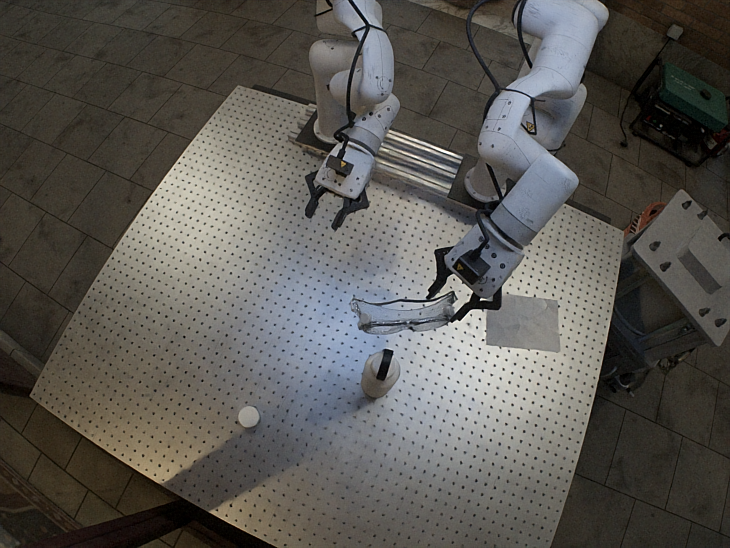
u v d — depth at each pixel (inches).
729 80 84.10
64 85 97.76
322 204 45.34
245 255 42.83
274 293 41.48
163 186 45.59
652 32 85.66
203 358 39.08
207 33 105.07
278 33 105.14
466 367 39.59
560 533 64.28
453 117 95.52
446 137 93.08
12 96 96.70
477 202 44.61
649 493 66.65
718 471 67.96
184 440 36.07
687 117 89.47
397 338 40.35
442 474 36.02
